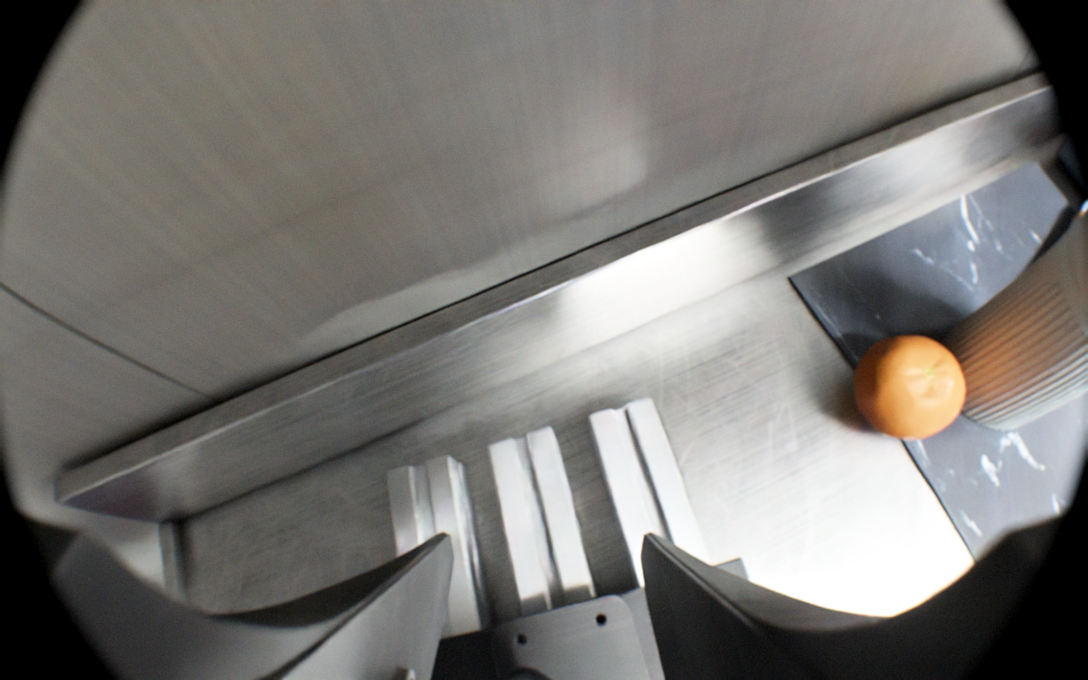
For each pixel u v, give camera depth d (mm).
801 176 273
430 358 269
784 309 345
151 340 204
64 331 177
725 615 72
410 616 93
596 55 176
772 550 278
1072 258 192
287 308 225
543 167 214
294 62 136
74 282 161
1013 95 286
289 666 51
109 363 203
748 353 334
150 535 389
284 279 209
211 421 248
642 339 348
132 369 213
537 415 332
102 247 156
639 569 248
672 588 100
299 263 205
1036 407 247
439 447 330
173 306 194
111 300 176
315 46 135
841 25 206
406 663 90
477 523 306
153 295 184
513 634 227
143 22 108
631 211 269
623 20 167
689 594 89
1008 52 273
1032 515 257
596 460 314
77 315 174
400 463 328
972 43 252
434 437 334
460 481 302
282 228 185
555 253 274
